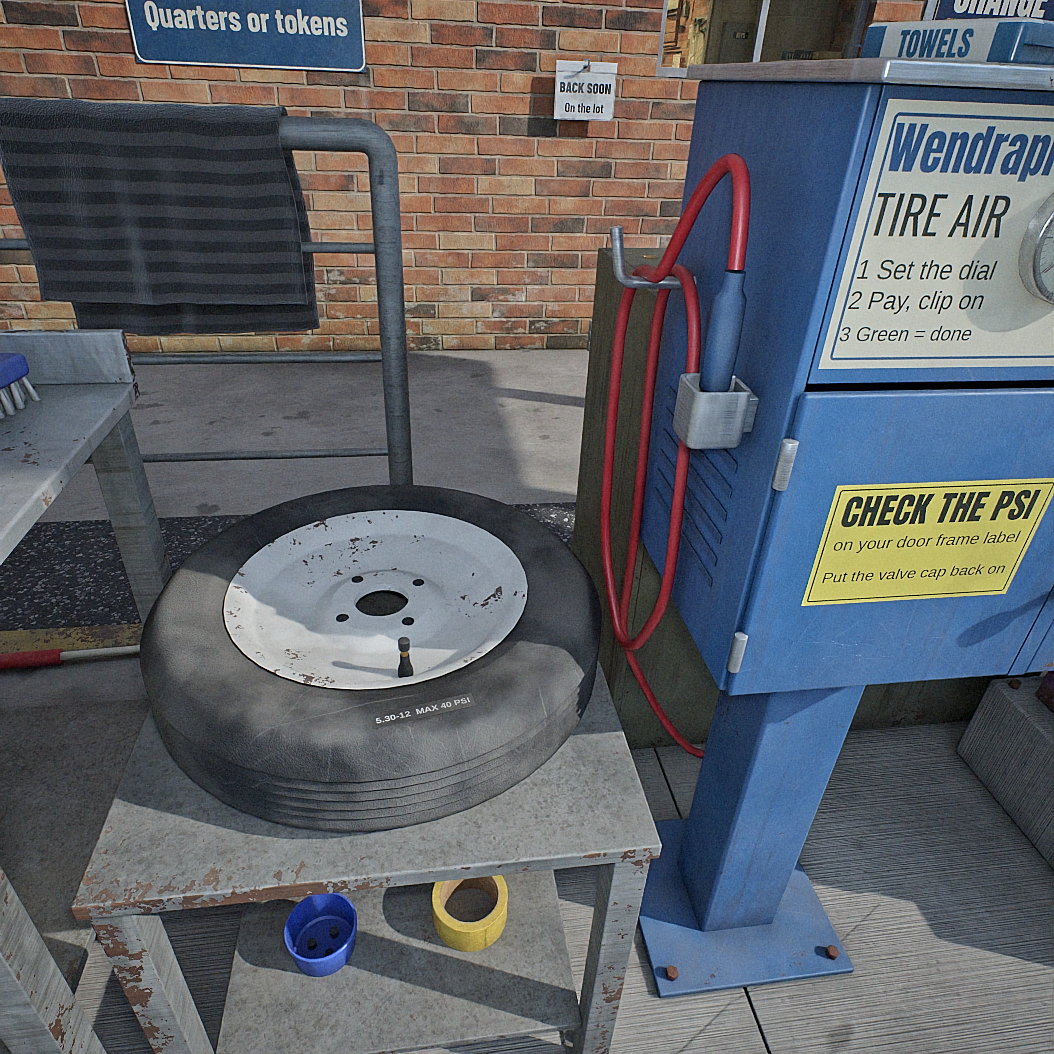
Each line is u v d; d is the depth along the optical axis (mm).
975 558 636
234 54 2761
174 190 998
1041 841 1252
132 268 1047
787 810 972
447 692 653
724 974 1059
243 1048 838
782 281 547
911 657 694
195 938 1086
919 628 674
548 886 1020
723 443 595
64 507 2132
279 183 1013
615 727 788
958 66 410
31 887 824
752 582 632
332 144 1004
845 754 1434
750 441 611
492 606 807
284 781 610
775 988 1055
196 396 2887
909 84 440
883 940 1121
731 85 618
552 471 2443
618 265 694
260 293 1079
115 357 819
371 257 3215
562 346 3551
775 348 562
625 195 3224
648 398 823
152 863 634
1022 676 1472
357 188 3063
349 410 2823
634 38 2915
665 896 1157
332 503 932
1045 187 483
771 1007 1033
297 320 1157
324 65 2818
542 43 2881
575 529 1605
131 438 850
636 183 3204
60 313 3160
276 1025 859
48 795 928
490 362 3362
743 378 619
